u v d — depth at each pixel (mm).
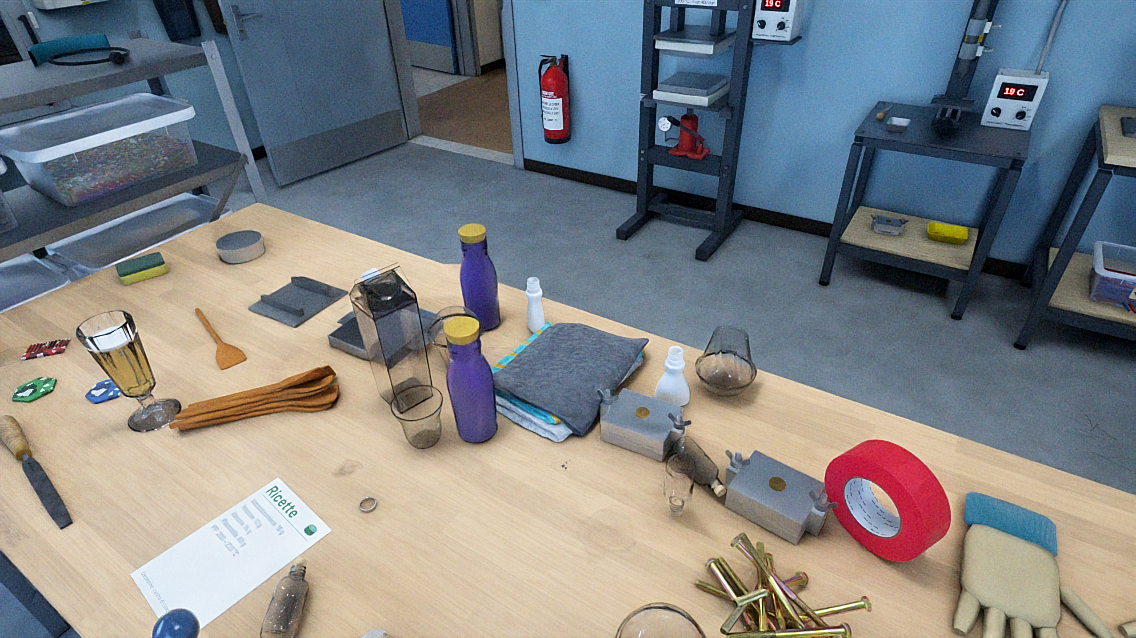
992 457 937
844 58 2886
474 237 1125
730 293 2943
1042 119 2602
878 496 886
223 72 1624
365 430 1028
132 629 765
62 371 1183
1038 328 2645
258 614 775
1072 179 2601
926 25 2655
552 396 1008
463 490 921
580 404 1006
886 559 806
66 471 978
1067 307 2403
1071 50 2444
